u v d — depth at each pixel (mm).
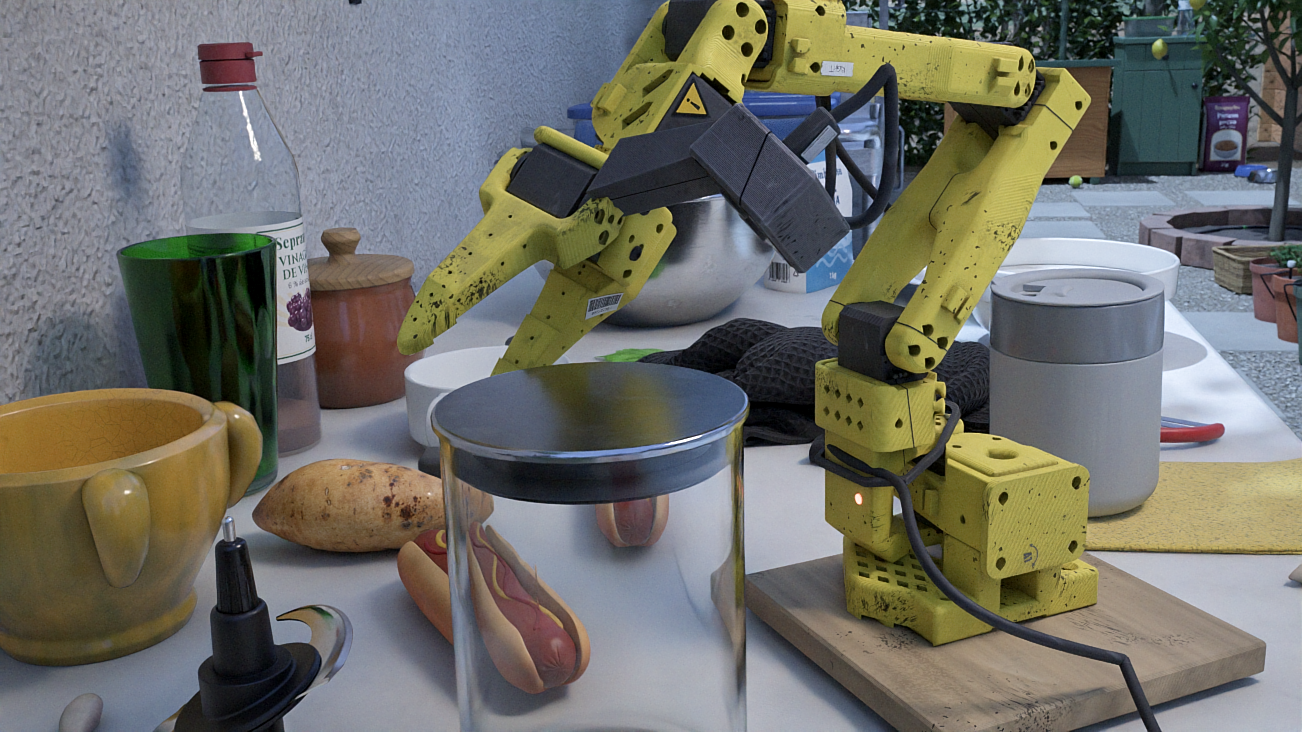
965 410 811
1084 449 687
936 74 516
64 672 581
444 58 1505
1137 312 672
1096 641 540
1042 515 535
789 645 584
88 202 836
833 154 551
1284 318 3927
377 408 960
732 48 472
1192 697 531
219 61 806
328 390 950
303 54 1141
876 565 578
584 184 458
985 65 523
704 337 929
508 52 1759
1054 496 536
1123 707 509
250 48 817
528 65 1858
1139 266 1081
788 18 482
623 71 505
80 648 584
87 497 538
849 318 564
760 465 815
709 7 479
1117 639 542
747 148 417
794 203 408
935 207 564
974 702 497
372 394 959
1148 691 513
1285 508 714
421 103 1432
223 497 611
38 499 540
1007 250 547
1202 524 694
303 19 1140
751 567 667
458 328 1198
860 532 572
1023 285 736
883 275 581
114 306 866
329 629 485
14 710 550
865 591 562
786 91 495
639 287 509
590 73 2248
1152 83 7492
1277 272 3937
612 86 484
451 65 1529
